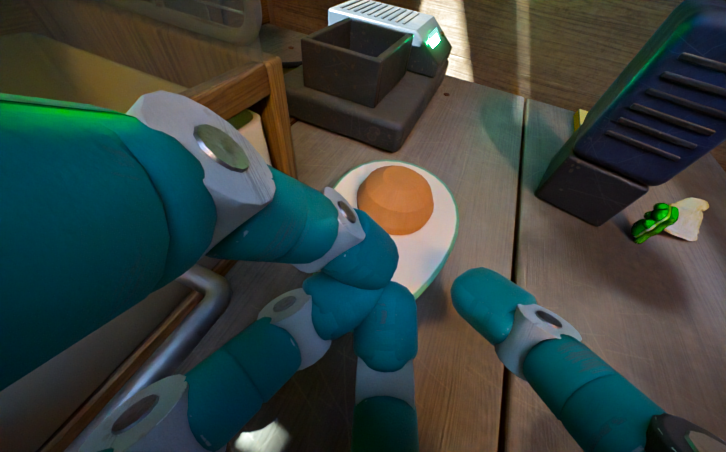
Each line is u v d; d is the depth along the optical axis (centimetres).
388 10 25.7
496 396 11.3
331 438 9.8
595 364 5.7
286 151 13.9
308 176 18.7
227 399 5.2
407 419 6.6
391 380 7.1
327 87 20.0
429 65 23.8
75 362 8.0
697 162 26.3
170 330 11.1
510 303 7.6
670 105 12.8
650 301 15.2
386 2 36.3
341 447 9.7
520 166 23.2
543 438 10.6
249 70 9.8
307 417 10.1
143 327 9.8
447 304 13.7
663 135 13.5
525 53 34.1
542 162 23.2
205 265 11.7
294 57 31.6
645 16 27.9
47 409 7.7
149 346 10.4
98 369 8.8
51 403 7.8
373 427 6.4
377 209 11.4
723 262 17.9
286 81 21.1
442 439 10.2
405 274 11.2
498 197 19.5
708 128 12.5
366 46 23.6
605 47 30.8
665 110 13.0
